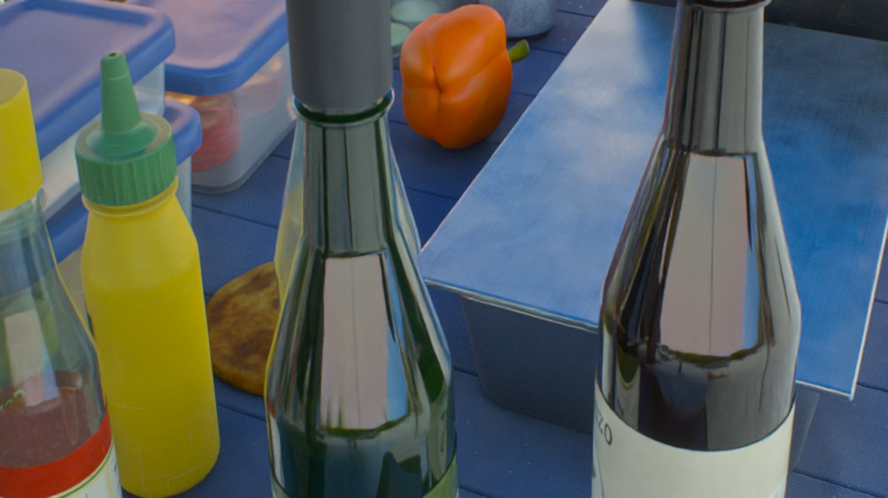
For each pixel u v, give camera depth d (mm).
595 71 749
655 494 389
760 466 385
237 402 626
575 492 567
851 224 602
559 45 970
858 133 677
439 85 788
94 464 451
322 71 334
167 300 532
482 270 578
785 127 685
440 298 695
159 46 664
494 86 809
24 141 406
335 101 337
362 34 332
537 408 602
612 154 665
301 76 339
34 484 437
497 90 814
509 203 626
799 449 561
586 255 586
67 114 596
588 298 557
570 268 577
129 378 542
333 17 328
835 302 550
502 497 566
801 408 538
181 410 555
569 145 674
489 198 631
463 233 604
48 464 436
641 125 691
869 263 574
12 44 665
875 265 573
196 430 565
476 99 795
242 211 778
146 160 511
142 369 540
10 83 407
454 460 395
